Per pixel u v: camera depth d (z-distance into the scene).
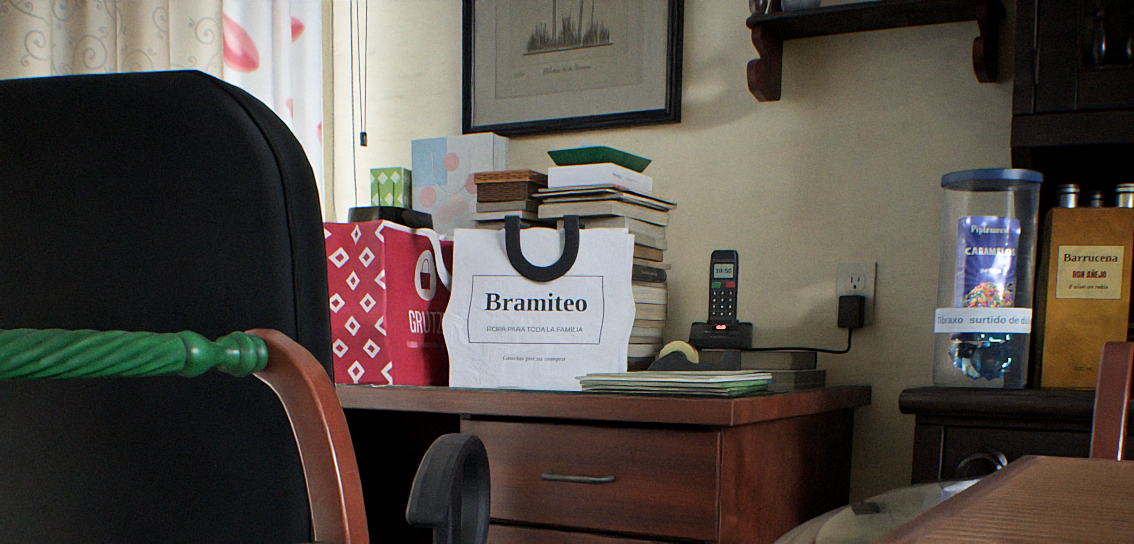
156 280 1.074
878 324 2.040
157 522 1.182
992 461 1.534
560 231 1.817
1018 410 1.496
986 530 0.413
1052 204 1.854
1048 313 1.577
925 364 2.010
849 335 2.041
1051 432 1.503
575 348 1.843
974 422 1.548
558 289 1.833
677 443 1.512
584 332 1.841
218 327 1.092
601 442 1.567
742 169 2.121
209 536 1.186
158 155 1.027
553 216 2.031
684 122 2.163
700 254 2.183
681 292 2.213
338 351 1.832
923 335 2.005
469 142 2.289
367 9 2.475
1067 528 0.420
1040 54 1.575
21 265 1.080
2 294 1.097
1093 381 1.573
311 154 2.411
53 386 1.126
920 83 1.949
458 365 1.872
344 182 2.569
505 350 1.862
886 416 2.055
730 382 1.596
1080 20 1.542
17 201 1.054
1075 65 1.555
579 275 1.820
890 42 1.963
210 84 1.010
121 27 1.978
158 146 1.023
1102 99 1.546
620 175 2.024
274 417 1.132
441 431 2.472
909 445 2.043
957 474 1.558
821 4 2.010
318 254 1.102
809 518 1.859
